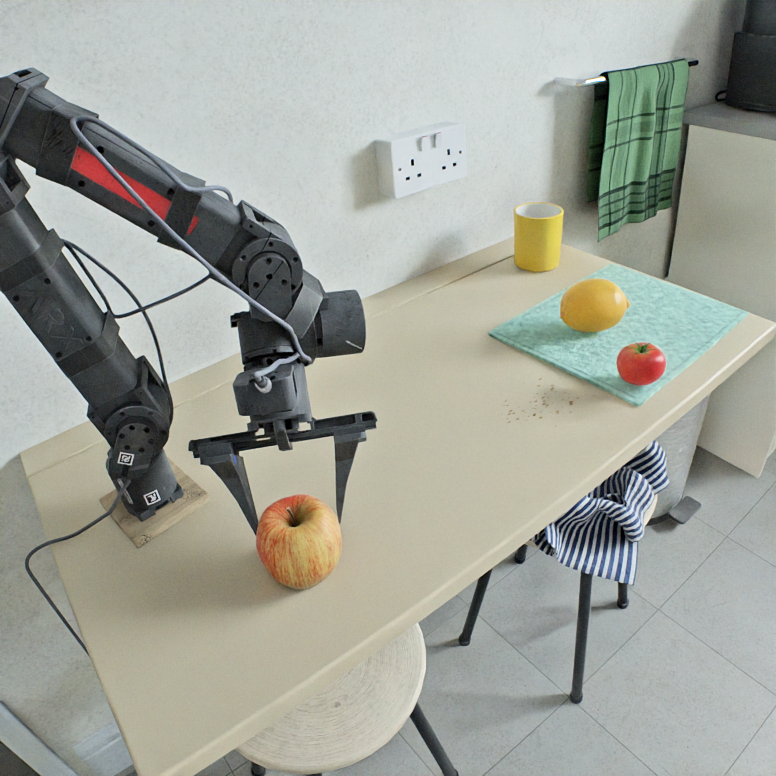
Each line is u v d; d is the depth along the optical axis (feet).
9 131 1.280
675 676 3.759
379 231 3.088
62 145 1.324
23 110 1.266
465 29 2.845
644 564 4.532
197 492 2.068
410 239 3.235
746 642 3.871
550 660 3.989
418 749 3.589
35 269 1.469
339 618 1.656
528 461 2.091
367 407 2.433
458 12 2.777
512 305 2.996
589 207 4.074
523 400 2.371
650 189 4.043
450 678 3.969
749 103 4.132
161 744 1.386
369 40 2.576
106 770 3.496
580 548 2.953
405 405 2.420
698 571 4.407
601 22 3.381
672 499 4.732
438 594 1.705
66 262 1.605
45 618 2.829
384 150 2.803
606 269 3.206
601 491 3.231
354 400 2.480
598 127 3.596
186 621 1.685
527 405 2.343
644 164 3.812
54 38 1.862
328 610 1.681
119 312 2.447
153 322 2.560
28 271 1.466
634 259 4.729
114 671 1.561
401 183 2.878
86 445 2.408
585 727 3.574
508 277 3.253
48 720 3.105
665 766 3.301
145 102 2.145
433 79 2.870
